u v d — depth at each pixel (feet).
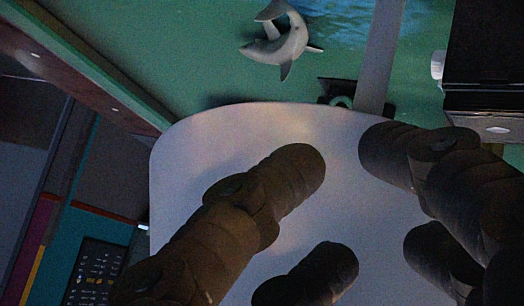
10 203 12.561
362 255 0.652
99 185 13.302
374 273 0.651
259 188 0.417
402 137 0.407
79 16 2.499
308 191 0.455
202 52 2.544
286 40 1.967
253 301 0.479
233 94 3.043
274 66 2.486
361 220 0.660
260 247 0.424
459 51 1.333
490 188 0.306
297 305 0.458
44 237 11.887
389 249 0.662
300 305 0.462
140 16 2.322
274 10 1.723
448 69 1.335
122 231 14.652
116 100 3.305
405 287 0.663
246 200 0.407
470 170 0.329
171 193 0.779
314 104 0.696
